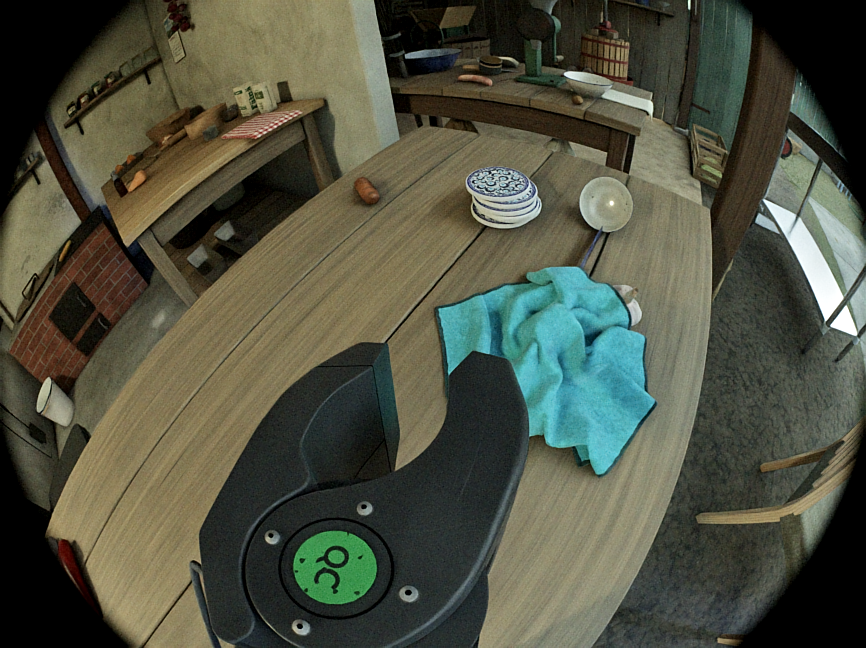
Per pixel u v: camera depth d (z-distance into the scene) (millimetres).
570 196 542
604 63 2010
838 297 828
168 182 916
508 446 84
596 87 836
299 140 1205
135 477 307
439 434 89
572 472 286
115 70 1167
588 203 492
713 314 1209
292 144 1188
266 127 982
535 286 418
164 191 863
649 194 537
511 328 359
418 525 65
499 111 1058
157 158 1309
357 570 55
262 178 1973
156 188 922
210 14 951
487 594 59
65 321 1265
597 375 319
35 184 983
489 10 2628
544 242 475
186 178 874
